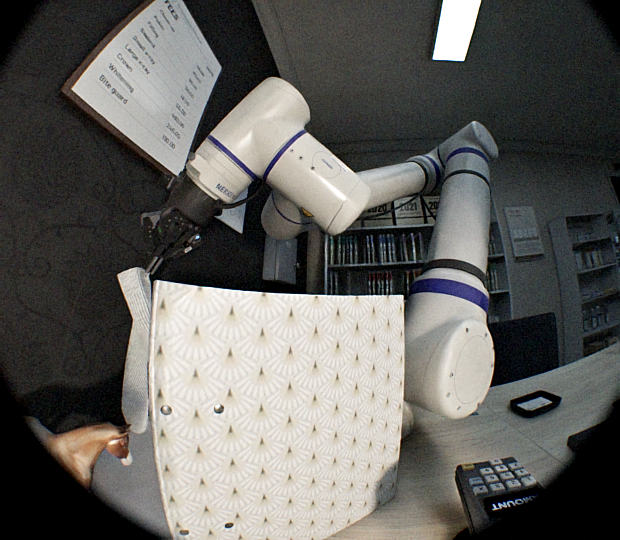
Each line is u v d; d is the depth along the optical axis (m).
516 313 1.589
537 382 0.401
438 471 0.214
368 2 1.049
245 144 0.291
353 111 2.004
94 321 0.300
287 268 1.287
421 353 0.276
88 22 0.235
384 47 1.356
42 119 0.205
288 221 0.387
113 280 0.362
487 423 0.310
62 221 0.261
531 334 0.719
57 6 0.157
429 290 0.349
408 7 1.042
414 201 1.873
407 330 0.332
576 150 1.898
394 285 1.921
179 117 0.552
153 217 0.276
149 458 0.205
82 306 0.281
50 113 0.218
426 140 2.296
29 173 0.196
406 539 0.101
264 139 0.292
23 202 0.188
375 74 1.594
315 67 1.562
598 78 0.963
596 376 0.272
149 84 0.427
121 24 0.302
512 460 0.132
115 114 0.348
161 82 0.465
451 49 1.239
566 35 0.810
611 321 1.115
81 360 0.250
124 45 0.328
